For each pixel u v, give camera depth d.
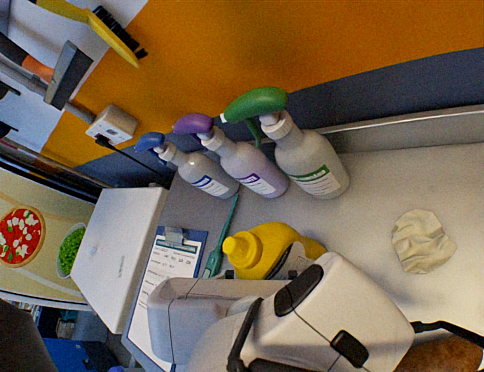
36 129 0.757
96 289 0.780
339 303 0.096
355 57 0.236
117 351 1.938
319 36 0.225
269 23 0.226
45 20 0.269
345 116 0.331
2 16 0.256
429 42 0.191
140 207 0.790
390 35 0.200
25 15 0.260
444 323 0.145
